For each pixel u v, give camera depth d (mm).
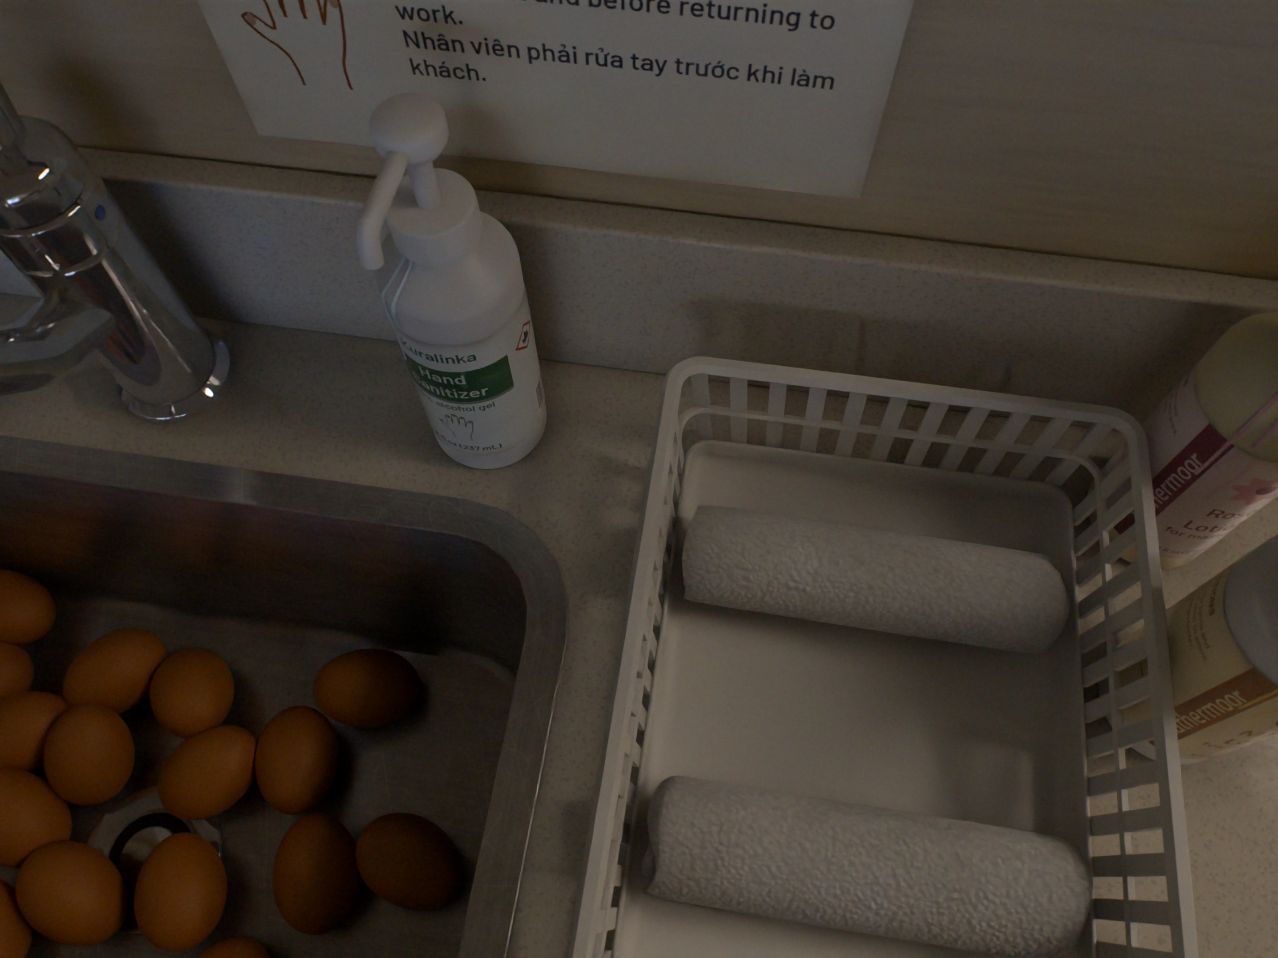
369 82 355
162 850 479
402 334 365
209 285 465
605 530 438
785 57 318
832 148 349
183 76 371
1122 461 388
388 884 470
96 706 505
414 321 350
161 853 477
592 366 478
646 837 374
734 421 424
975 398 387
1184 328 387
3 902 474
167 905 460
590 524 439
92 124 402
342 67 350
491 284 349
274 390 473
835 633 412
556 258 408
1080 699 381
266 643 565
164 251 446
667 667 404
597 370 477
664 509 398
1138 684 348
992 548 392
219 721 517
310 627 566
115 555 522
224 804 500
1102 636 377
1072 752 380
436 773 531
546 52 331
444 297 345
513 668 551
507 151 375
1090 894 325
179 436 462
